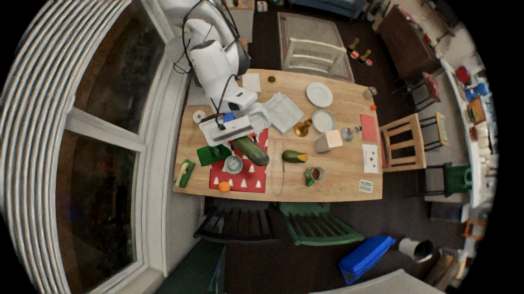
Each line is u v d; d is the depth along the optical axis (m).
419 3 0.807
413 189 1.399
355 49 1.807
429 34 0.914
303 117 0.825
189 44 0.493
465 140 0.729
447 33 0.599
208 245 1.209
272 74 0.880
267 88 0.862
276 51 1.787
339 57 0.833
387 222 1.352
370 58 1.778
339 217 1.407
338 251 1.335
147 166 0.724
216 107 0.362
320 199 0.744
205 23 0.468
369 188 0.739
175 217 0.865
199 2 0.248
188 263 0.864
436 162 1.218
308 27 1.881
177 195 0.903
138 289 0.442
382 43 1.864
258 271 1.334
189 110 0.851
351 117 0.820
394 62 1.579
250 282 1.310
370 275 1.230
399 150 1.507
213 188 0.770
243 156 0.795
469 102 0.617
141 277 0.534
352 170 0.764
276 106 0.831
